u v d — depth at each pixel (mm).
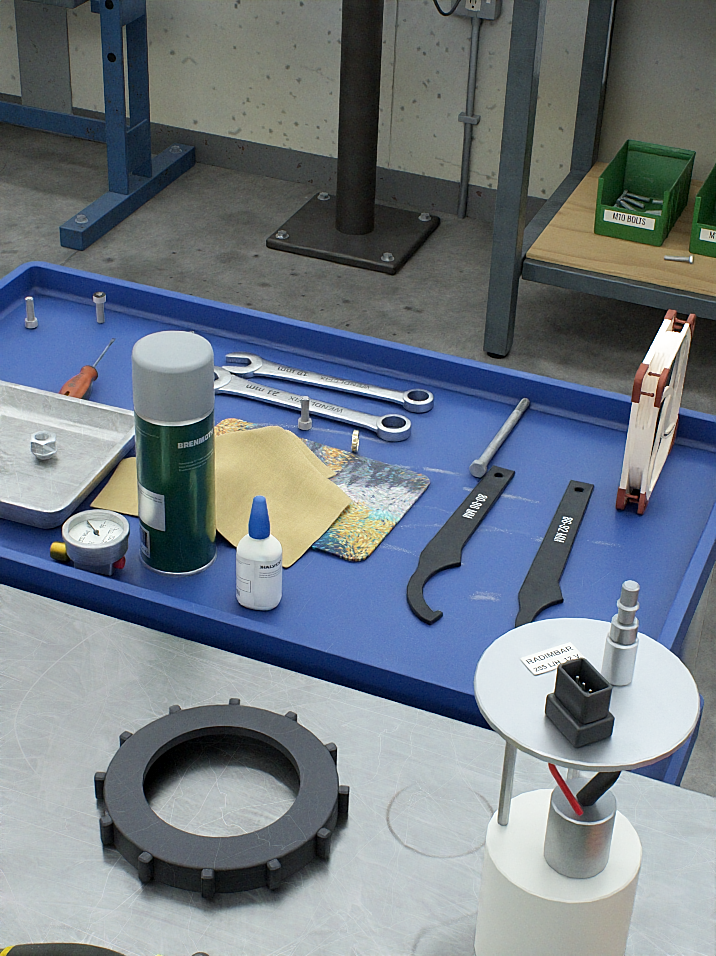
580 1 3629
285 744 1147
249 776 1154
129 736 1152
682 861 1101
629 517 1488
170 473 1335
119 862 1083
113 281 1772
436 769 1166
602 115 3715
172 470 1333
